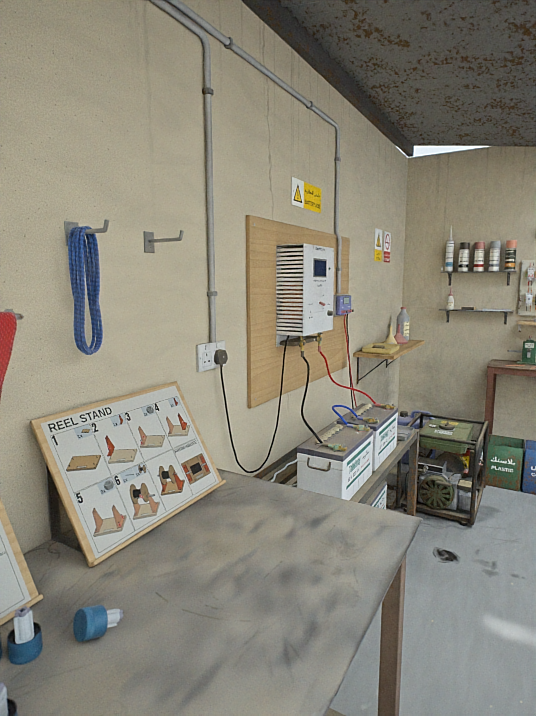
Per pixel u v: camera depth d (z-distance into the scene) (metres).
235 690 0.647
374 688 1.595
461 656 1.730
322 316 1.936
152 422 1.203
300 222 2.000
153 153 1.233
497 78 2.054
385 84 2.291
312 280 1.824
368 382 2.997
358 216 2.612
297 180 1.941
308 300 1.806
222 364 1.525
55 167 0.991
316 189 2.106
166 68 1.251
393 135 2.938
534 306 3.115
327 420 2.435
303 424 2.179
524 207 3.095
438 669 1.673
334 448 1.593
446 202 3.334
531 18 1.542
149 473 1.125
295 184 1.928
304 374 2.106
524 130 2.723
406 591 2.096
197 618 0.786
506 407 3.311
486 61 1.922
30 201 0.949
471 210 3.259
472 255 3.293
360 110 2.491
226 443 1.633
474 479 2.556
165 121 1.262
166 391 1.291
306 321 1.804
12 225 0.921
